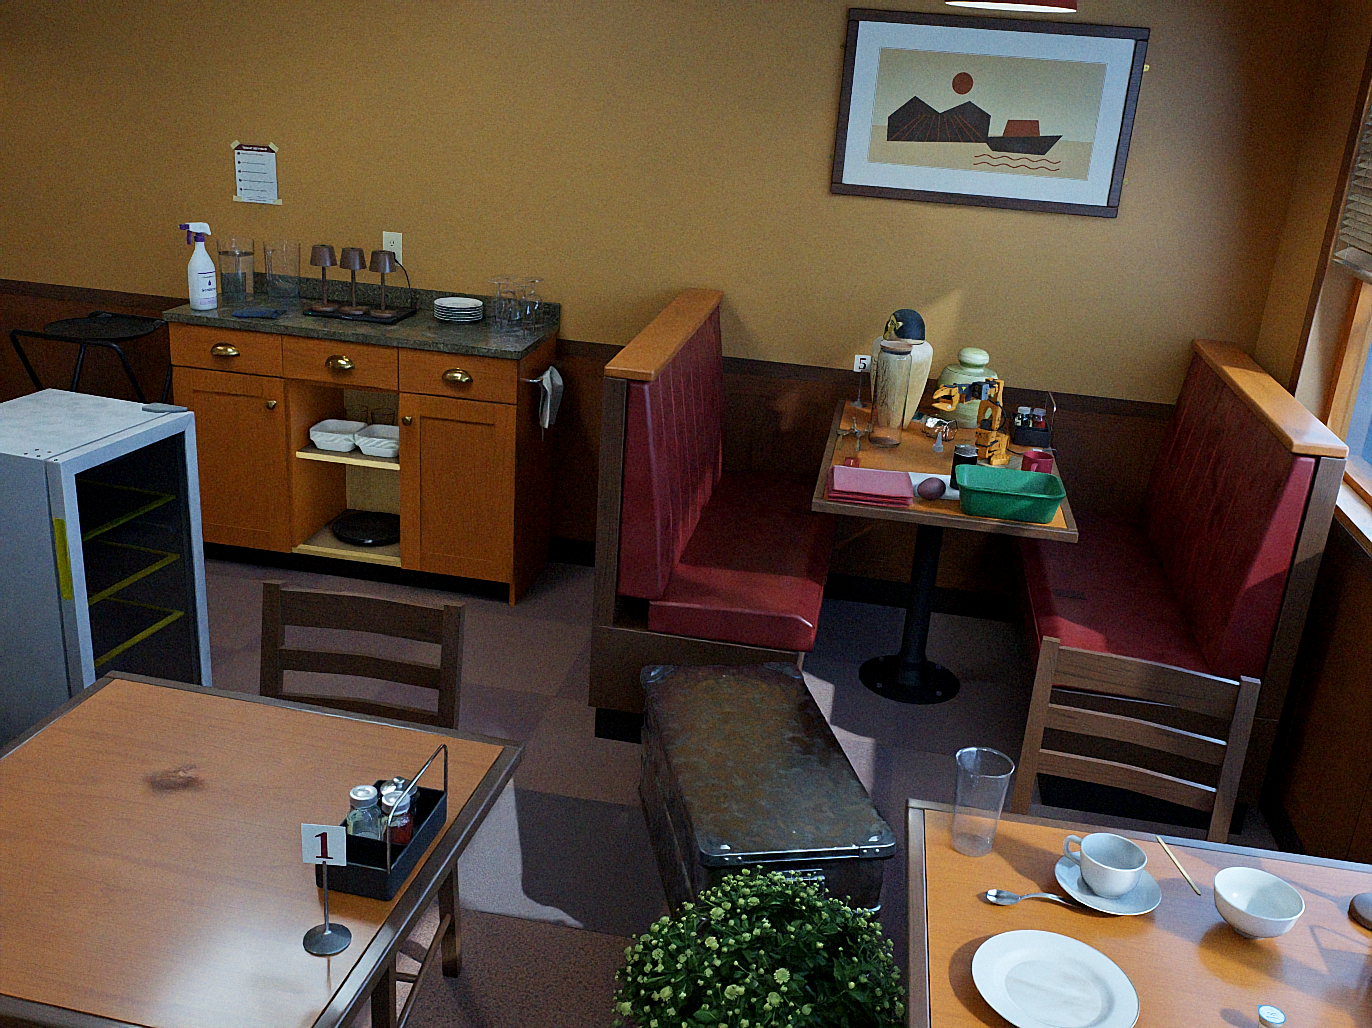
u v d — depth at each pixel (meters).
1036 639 3.388
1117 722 2.376
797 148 4.103
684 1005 2.165
